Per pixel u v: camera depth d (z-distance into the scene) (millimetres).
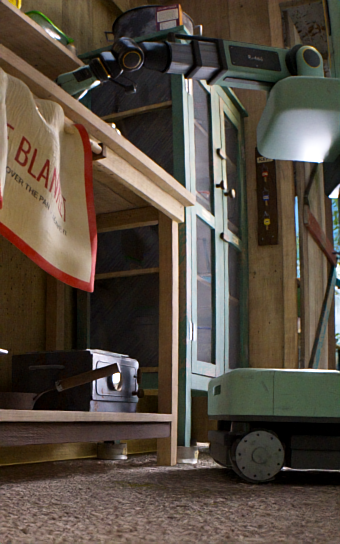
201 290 2122
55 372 1715
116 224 1925
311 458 1351
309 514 937
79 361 1671
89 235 1203
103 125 1343
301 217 2485
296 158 1620
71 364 1686
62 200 1154
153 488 1282
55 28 1745
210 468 1807
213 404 1661
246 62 1419
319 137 1468
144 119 2030
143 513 946
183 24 2055
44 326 2097
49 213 1081
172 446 1875
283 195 2469
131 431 1644
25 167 1026
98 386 1683
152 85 2002
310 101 1306
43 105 1096
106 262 2149
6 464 1791
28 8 1906
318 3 2787
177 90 1931
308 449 1348
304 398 1338
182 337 1990
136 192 1592
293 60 1431
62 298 2089
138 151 1497
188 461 1989
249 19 2485
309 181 2627
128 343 2122
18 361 1782
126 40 1365
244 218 2511
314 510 979
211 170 2184
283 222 2480
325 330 2864
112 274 2121
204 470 1736
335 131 1422
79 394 1677
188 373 2005
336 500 1103
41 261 1087
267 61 1434
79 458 2172
